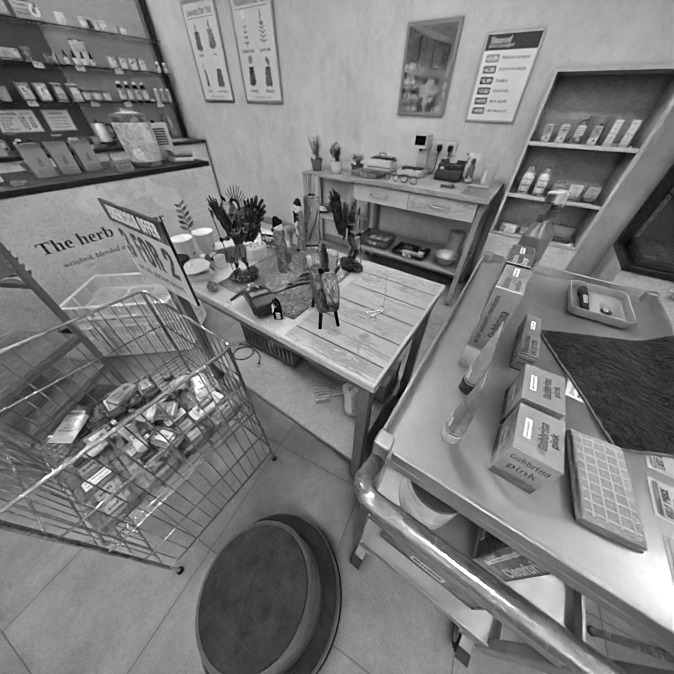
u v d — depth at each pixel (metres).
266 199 3.396
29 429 1.065
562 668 0.448
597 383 0.483
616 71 1.273
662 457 0.385
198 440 0.793
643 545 0.296
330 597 0.750
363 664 0.788
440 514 0.495
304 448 1.277
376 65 1.968
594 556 0.300
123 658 0.790
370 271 1.085
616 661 0.372
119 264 1.875
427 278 2.543
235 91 2.770
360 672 0.777
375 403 1.281
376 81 2.024
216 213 0.915
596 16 1.342
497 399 0.459
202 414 0.831
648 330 0.609
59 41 2.442
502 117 1.735
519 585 0.524
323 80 2.231
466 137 1.905
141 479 0.712
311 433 1.203
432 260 2.181
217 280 1.012
